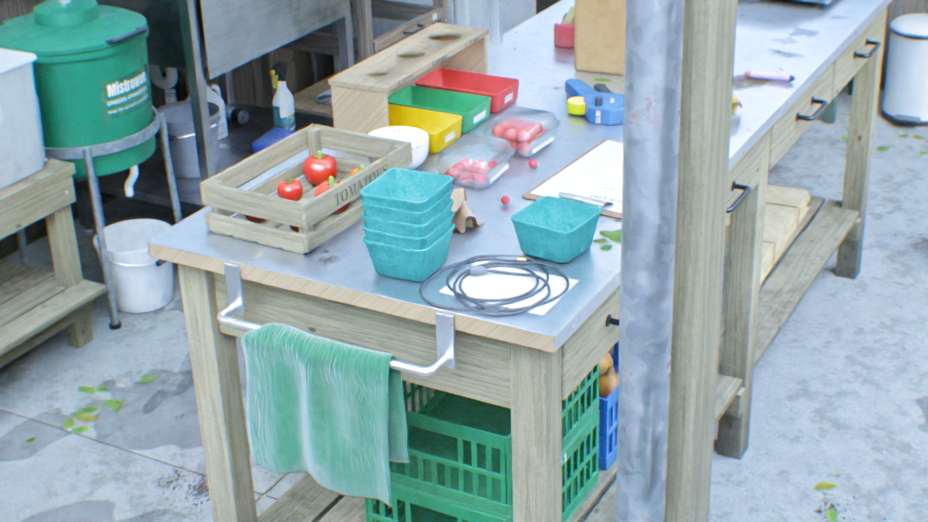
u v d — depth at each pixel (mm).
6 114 3425
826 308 3872
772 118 2781
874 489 3091
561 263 2189
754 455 3229
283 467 2259
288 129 4651
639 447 1606
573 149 2634
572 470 2637
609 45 3009
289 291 2271
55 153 3698
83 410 3504
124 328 3901
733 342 3091
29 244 4440
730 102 1545
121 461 3292
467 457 2561
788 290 3504
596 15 2993
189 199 4219
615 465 2828
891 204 4505
